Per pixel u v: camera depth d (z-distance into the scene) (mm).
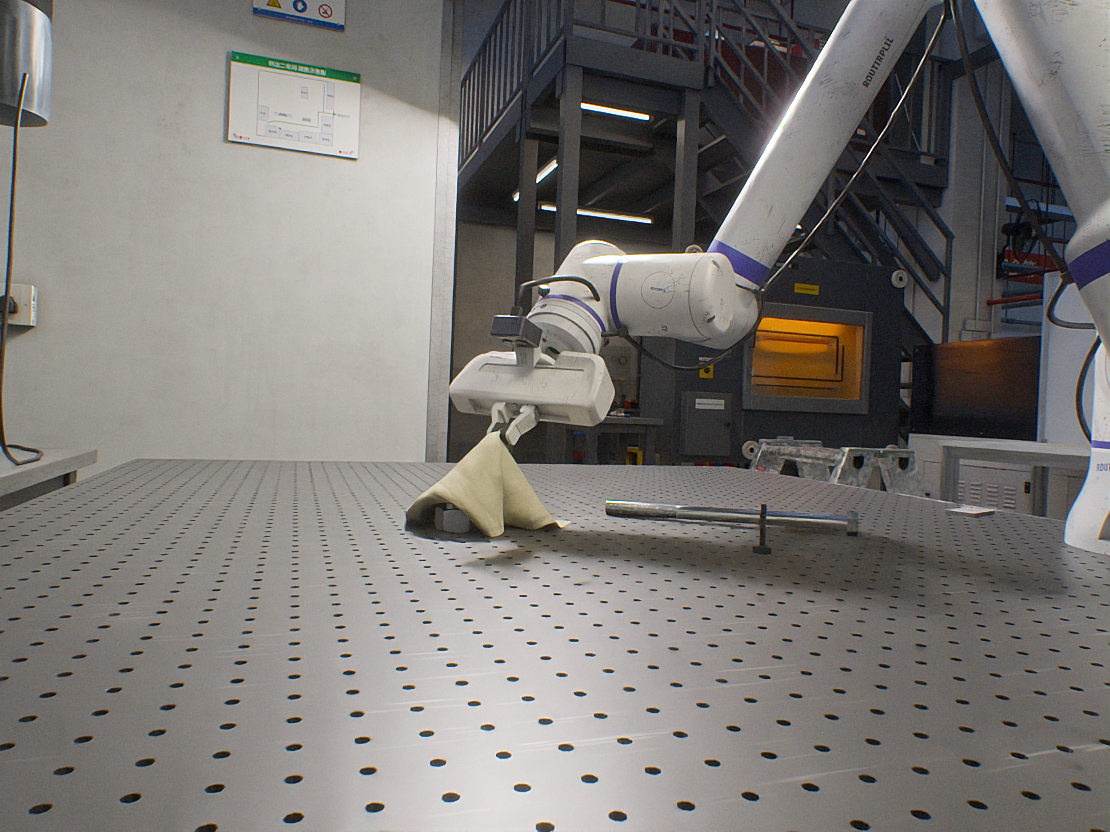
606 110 4901
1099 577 676
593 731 311
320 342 1878
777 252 986
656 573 617
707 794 264
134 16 1728
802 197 957
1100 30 656
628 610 500
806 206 971
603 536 783
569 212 4429
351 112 1885
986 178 6514
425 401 1968
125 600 476
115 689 337
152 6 1739
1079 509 843
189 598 486
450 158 1975
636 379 8493
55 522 737
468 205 7632
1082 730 332
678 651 419
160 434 1765
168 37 1752
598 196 7154
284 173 1842
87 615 441
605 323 929
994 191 6548
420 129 1948
